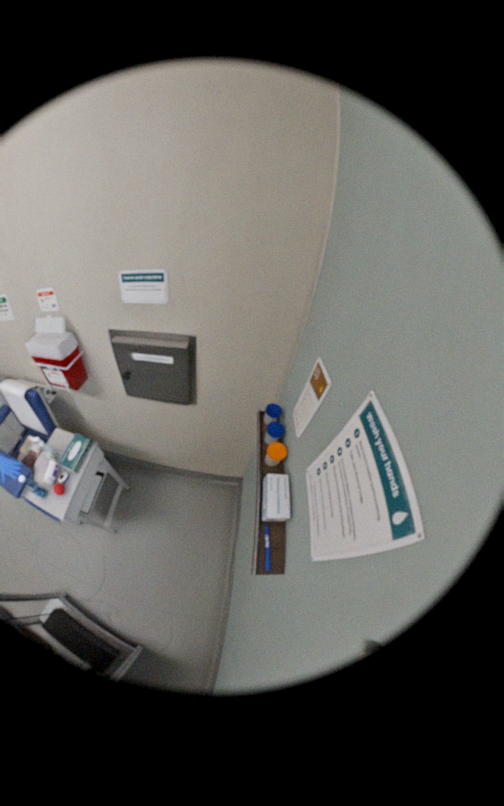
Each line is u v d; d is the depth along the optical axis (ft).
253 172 1.152
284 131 0.805
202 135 0.935
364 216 0.811
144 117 0.765
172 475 5.364
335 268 1.325
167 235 1.643
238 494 4.986
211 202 1.395
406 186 0.378
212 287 1.961
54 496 2.347
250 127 0.833
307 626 0.552
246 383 2.755
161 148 1.033
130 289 2.053
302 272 1.704
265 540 1.469
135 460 5.229
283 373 2.552
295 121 0.700
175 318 2.254
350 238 1.037
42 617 1.232
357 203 0.842
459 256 0.262
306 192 1.185
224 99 0.625
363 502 0.719
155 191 1.344
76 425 4.552
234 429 3.501
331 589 0.612
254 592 1.660
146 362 2.558
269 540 1.485
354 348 1.090
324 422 1.390
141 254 1.788
